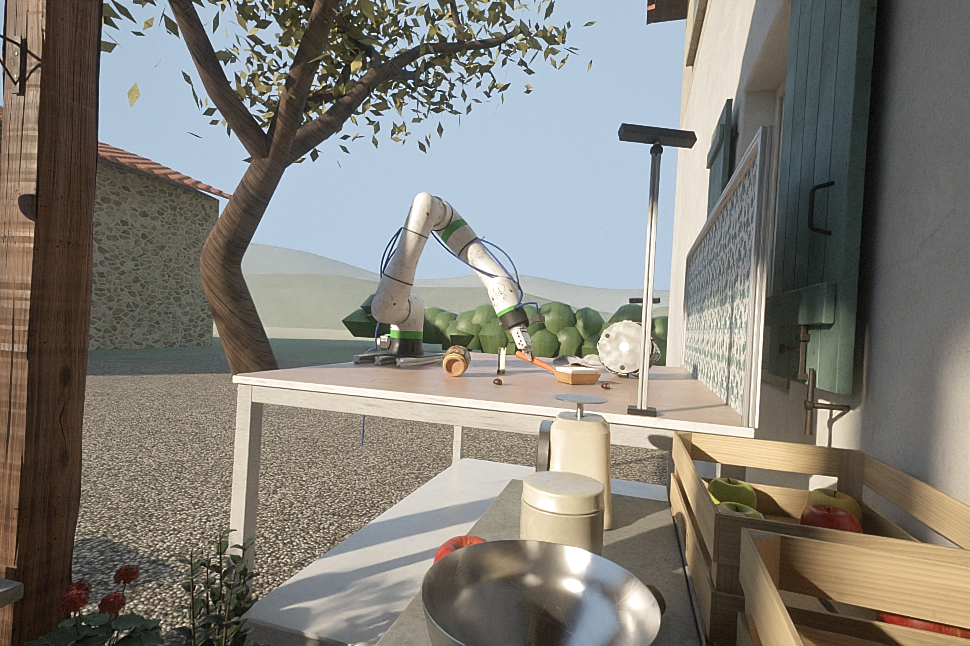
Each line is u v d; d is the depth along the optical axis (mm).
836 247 977
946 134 753
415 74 10272
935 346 748
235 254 7883
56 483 1339
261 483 3149
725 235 1531
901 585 435
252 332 7978
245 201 7837
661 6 6775
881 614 521
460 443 3060
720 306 1549
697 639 535
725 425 1030
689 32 5944
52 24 1280
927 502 658
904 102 880
